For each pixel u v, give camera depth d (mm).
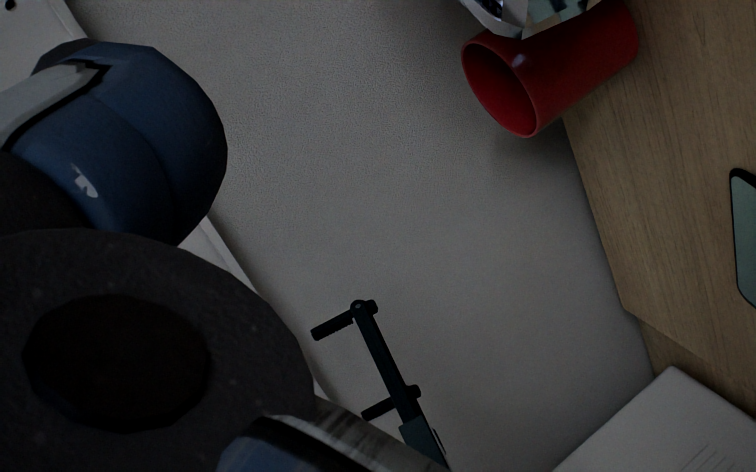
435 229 824
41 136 62
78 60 74
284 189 722
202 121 75
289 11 669
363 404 855
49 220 58
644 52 653
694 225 744
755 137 609
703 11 574
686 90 640
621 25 634
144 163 67
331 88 712
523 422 997
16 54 552
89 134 64
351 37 705
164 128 71
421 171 791
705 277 782
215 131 77
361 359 833
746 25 550
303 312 777
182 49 635
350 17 698
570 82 625
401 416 588
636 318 1042
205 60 647
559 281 944
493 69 685
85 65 73
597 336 1014
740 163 641
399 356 858
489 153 827
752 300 729
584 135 802
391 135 760
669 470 914
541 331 958
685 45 610
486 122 811
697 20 584
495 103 684
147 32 617
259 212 717
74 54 77
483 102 683
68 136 63
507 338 932
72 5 584
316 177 734
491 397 952
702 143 664
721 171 666
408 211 799
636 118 716
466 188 827
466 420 944
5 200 56
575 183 904
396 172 777
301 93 699
